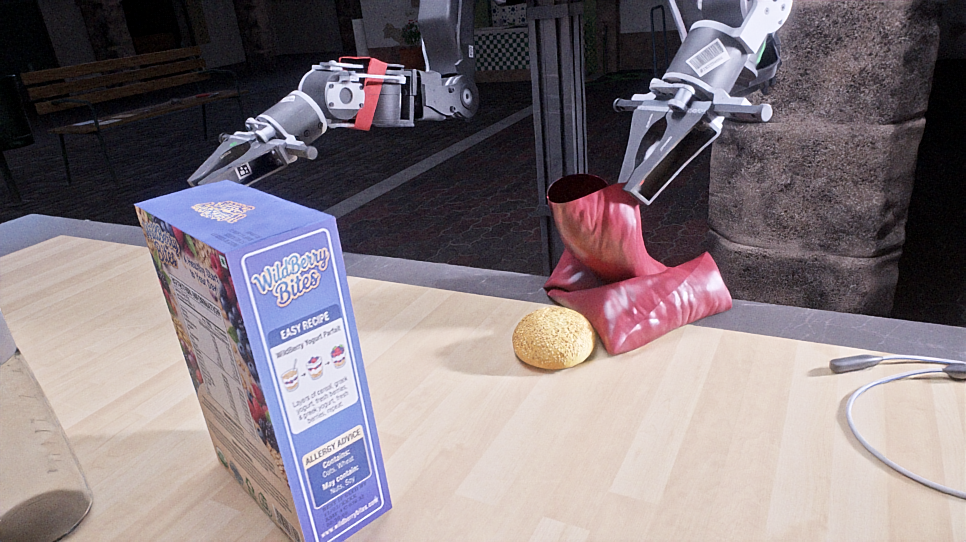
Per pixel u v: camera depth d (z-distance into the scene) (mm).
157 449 506
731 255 1819
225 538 414
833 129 1580
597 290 588
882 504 389
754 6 539
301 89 773
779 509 393
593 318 579
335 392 370
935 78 5707
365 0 9131
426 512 418
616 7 7561
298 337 345
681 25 786
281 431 352
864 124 1548
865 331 568
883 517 380
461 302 690
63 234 1060
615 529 391
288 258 330
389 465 463
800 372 518
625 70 7900
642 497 412
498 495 426
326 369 362
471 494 429
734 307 629
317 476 376
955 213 2896
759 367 530
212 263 326
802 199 1676
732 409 484
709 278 586
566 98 932
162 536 420
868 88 1517
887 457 424
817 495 400
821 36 1514
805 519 384
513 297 694
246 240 319
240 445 416
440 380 557
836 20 1489
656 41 7654
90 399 582
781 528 380
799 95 1583
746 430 461
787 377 514
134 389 591
